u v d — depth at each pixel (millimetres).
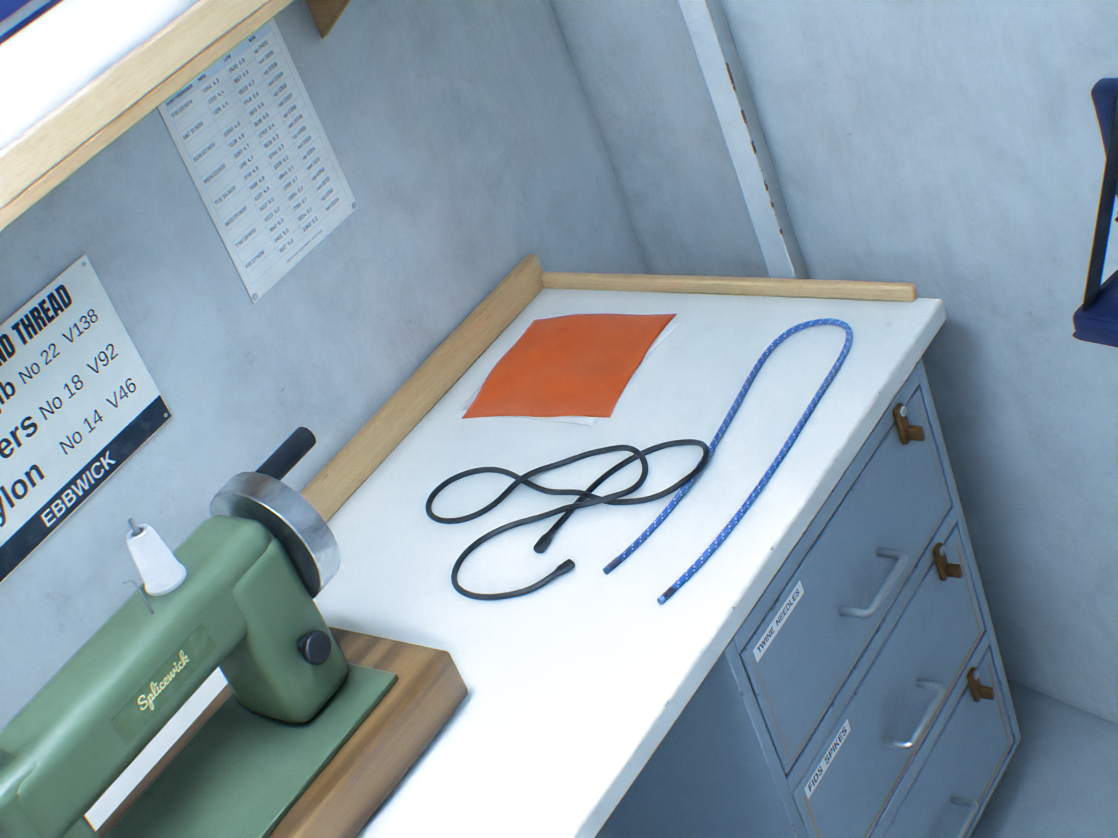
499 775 1711
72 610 1911
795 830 1940
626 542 1946
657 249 2662
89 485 1909
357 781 1688
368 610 2007
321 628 1736
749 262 2502
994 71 1920
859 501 1994
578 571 1933
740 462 1993
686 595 1836
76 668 1572
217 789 1711
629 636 1814
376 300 2253
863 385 2032
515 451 2171
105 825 1735
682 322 2283
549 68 2489
